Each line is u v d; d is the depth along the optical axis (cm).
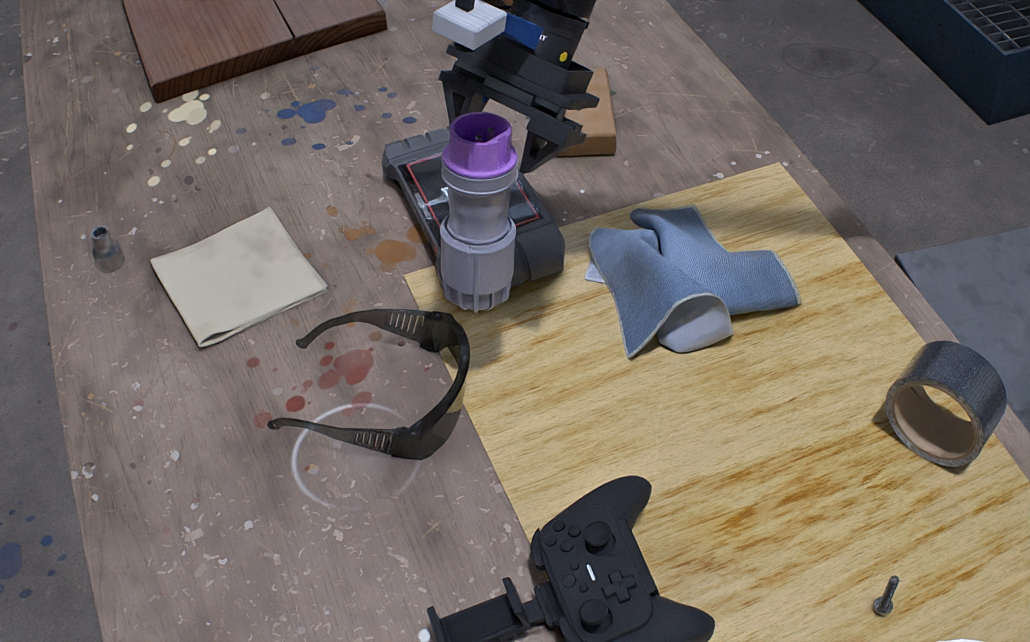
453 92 90.3
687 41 138.7
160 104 135.2
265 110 133.0
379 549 94.2
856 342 106.2
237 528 95.9
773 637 87.1
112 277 116.1
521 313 110.1
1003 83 244.4
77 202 124.3
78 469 100.2
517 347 107.4
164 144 130.0
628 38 139.4
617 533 88.5
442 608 90.4
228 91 136.0
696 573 91.2
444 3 146.2
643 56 136.8
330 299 112.7
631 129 127.8
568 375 105.0
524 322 109.3
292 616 90.3
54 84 140.0
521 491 97.1
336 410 103.8
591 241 113.9
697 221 117.0
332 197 122.4
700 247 107.6
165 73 134.4
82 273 116.7
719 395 102.8
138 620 90.1
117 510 97.3
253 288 113.5
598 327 108.6
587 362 105.9
